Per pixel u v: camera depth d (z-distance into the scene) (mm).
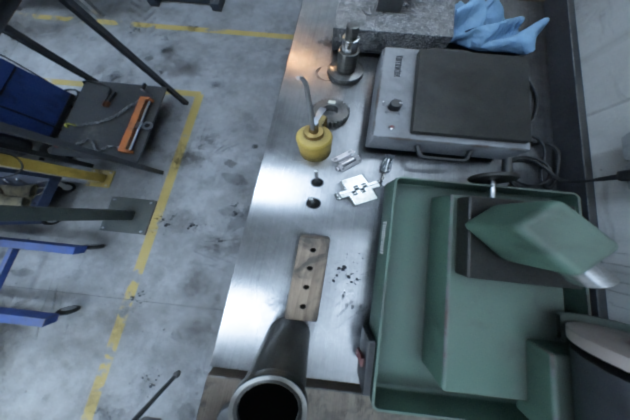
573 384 241
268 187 437
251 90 1516
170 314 1196
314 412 352
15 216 801
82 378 1128
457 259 308
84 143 1201
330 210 426
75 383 1123
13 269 1250
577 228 207
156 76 1202
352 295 391
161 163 1395
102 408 1098
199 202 1337
